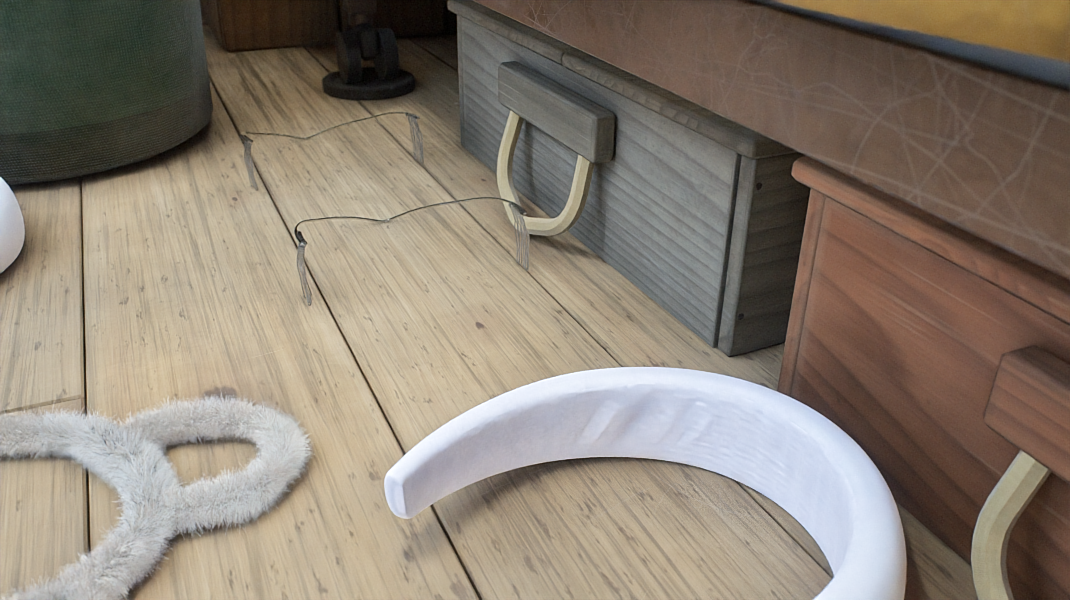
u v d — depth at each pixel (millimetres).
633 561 335
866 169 223
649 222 503
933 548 343
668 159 473
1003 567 295
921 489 350
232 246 577
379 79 920
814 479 335
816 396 401
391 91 884
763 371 453
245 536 344
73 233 592
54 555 334
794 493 350
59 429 382
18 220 550
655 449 383
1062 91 173
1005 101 184
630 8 311
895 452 360
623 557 337
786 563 335
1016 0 161
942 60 196
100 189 662
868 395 369
